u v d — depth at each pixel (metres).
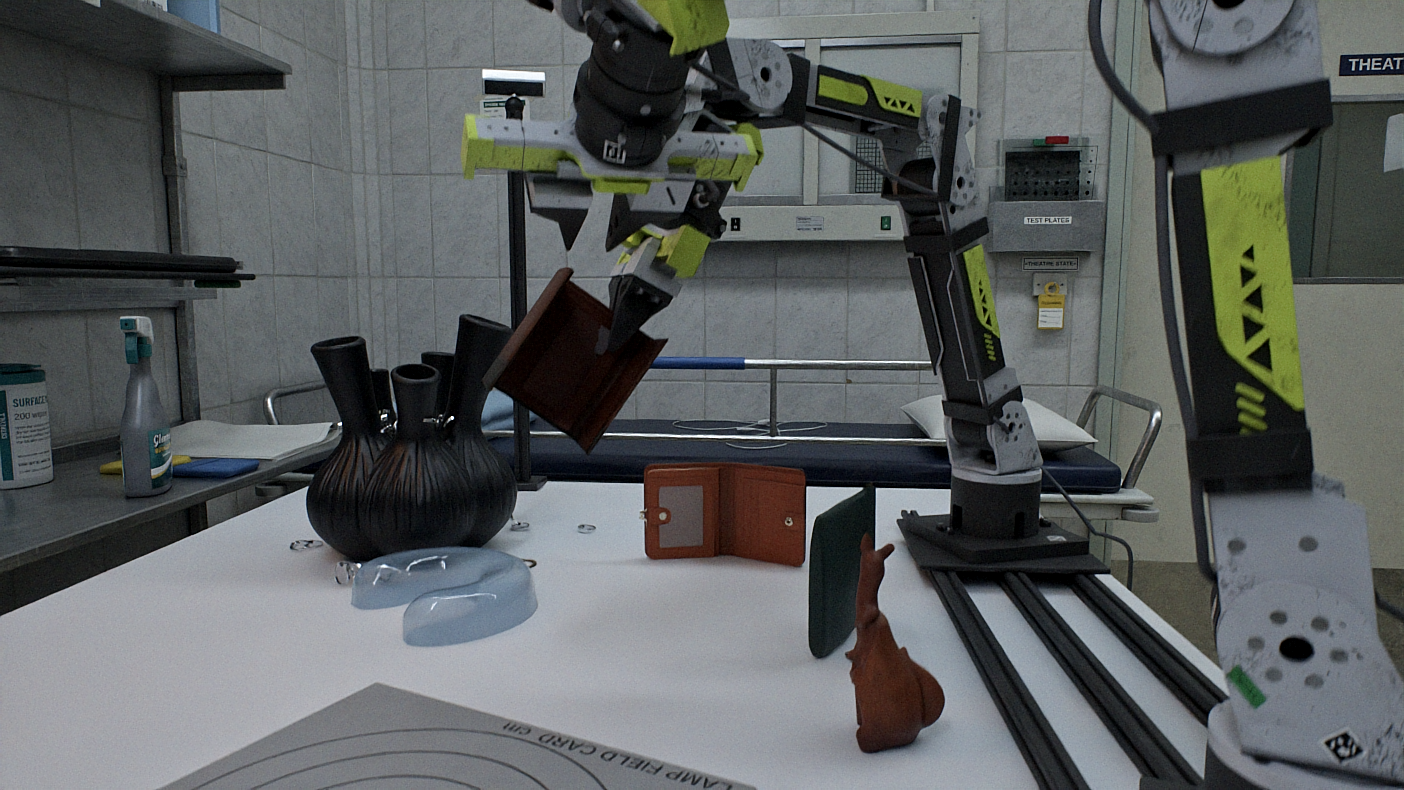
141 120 1.817
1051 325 2.480
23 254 1.222
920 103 0.831
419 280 2.711
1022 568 0.913
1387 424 2.591
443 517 0.967
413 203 2.686
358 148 2.643
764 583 0.943
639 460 2.004
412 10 2.620
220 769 0.570
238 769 0.570
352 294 2.655
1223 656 0.378
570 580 0.952
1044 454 2.023
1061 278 2.483
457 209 2.672
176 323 1.922
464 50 2.615
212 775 0.563
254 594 0.907
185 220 1.902
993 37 2.443
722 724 0.639
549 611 0.861
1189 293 0.372
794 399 2.620
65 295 1.487
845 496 1.337
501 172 2.644
